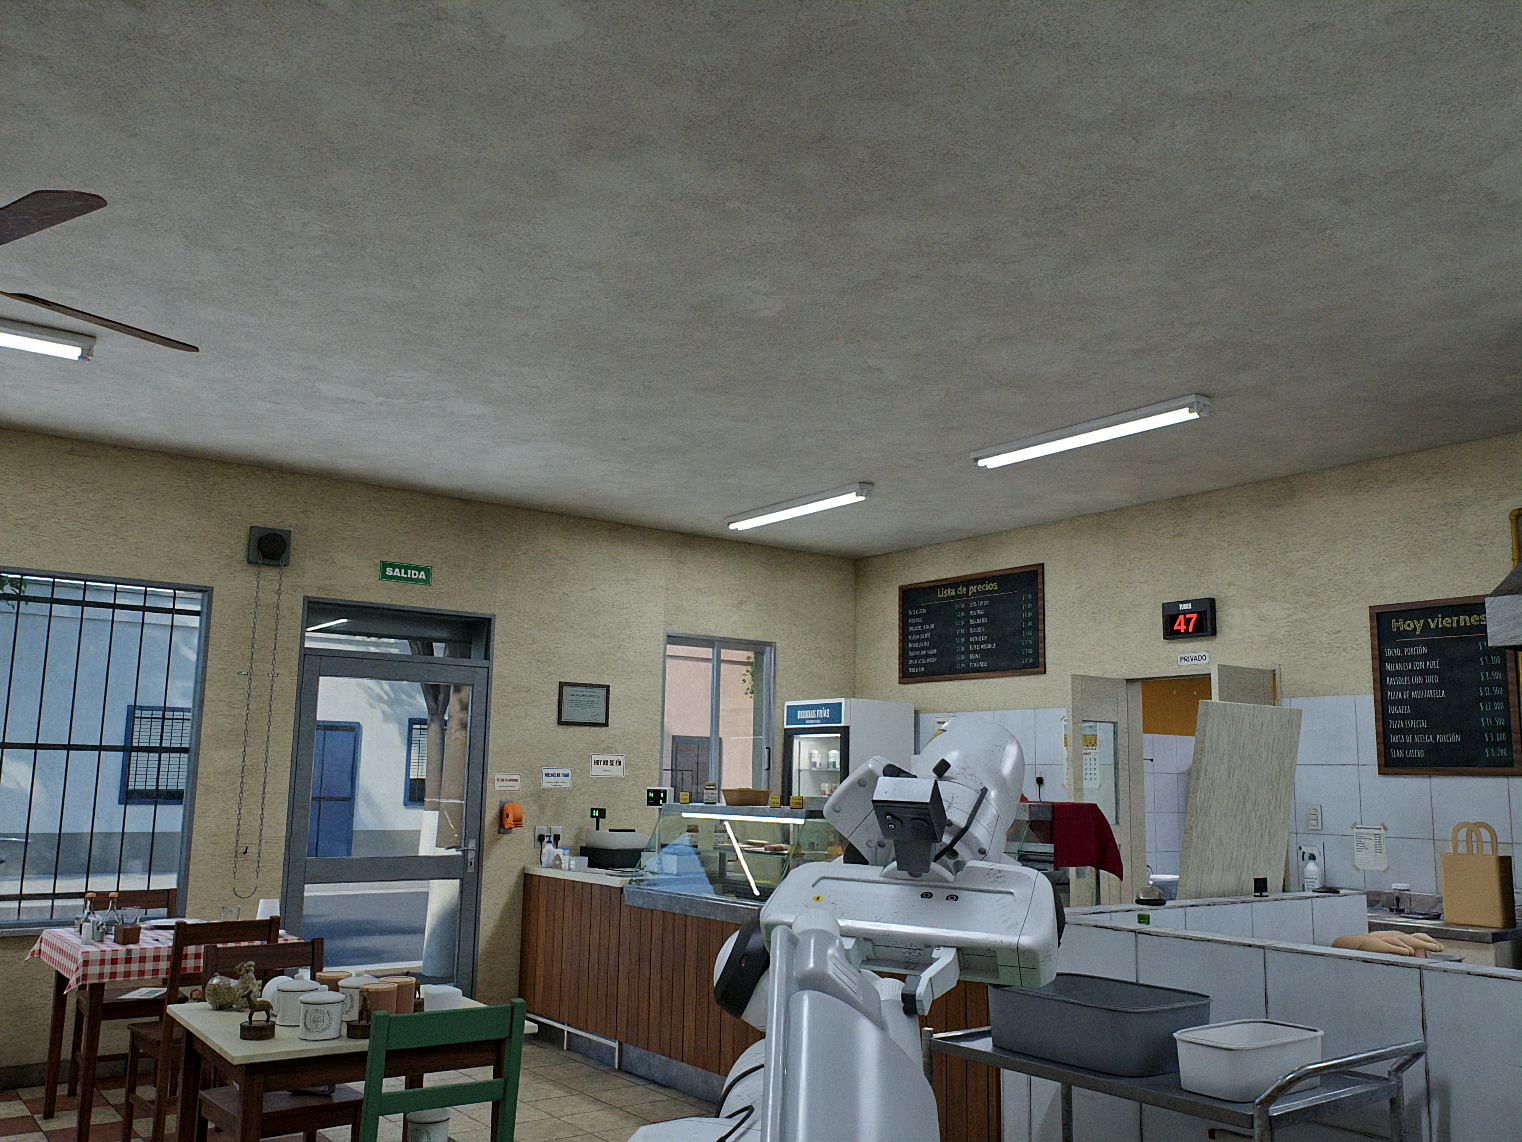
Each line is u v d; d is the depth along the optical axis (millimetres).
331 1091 3897
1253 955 2737
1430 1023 2431
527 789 7391
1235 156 3211
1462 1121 2367
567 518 7752
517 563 7517
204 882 6298
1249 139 3125
